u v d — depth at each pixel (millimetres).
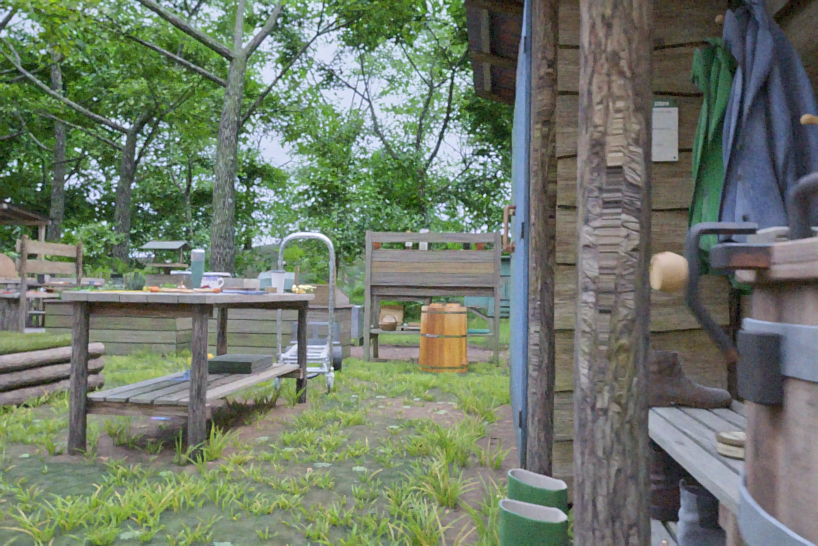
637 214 898
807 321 361
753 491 422
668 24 2079
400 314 8576
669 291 402
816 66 1585
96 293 2751
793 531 365
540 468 2116
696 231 402
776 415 392
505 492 2369
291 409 3931
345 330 6963
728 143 1700
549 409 2118
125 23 14597
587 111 936
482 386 4961
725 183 1691
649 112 920
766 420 406
